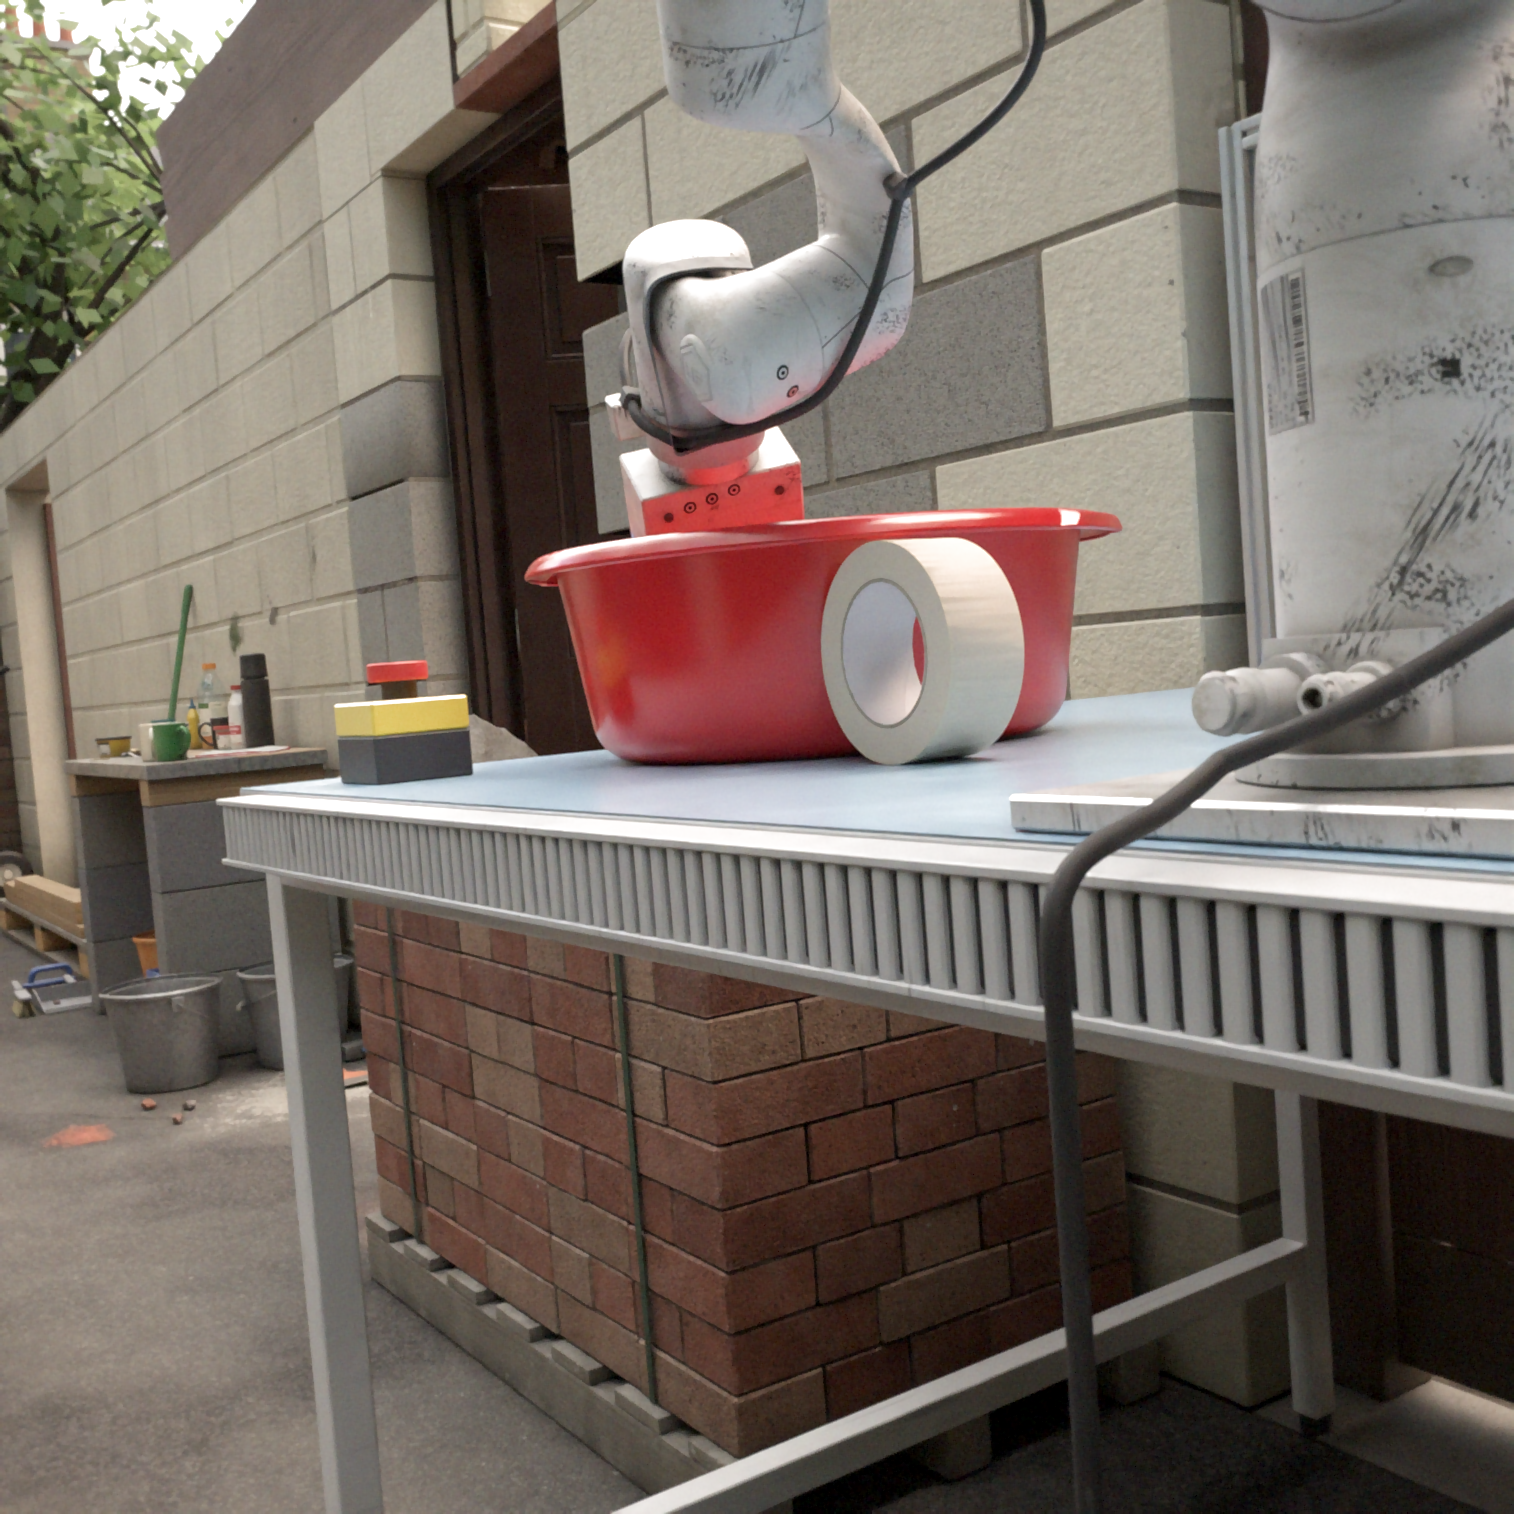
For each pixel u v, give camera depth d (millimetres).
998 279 2022
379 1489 1170
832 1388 1687
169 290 5176
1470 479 453
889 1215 1723
